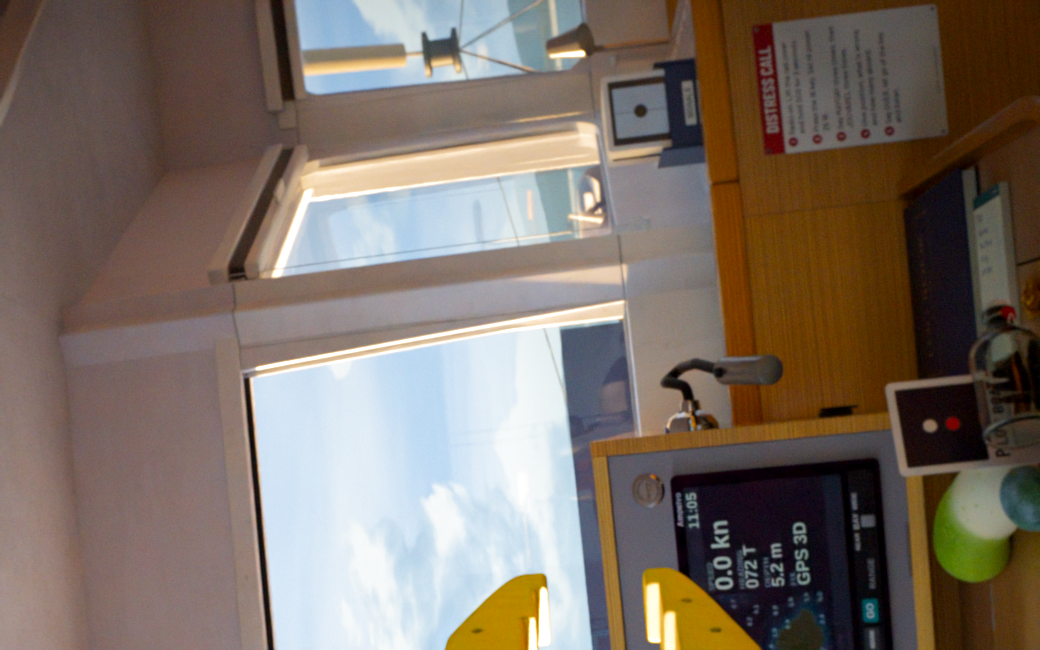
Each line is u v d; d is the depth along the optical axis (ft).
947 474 5.929
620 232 7.145
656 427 6.857
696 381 6.837
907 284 6.079
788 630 5.893
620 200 7.539
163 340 7.120
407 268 7.013
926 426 4.665
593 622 8.454
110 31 8.402
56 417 7.025
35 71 7.127
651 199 7.484
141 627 7.149
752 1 5.987
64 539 6.985
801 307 6.140
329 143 9.202
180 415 7.140
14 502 6.423
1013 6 5.875
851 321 6.125
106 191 8.085
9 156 6.702
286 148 9.235
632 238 6.882
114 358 7.179
